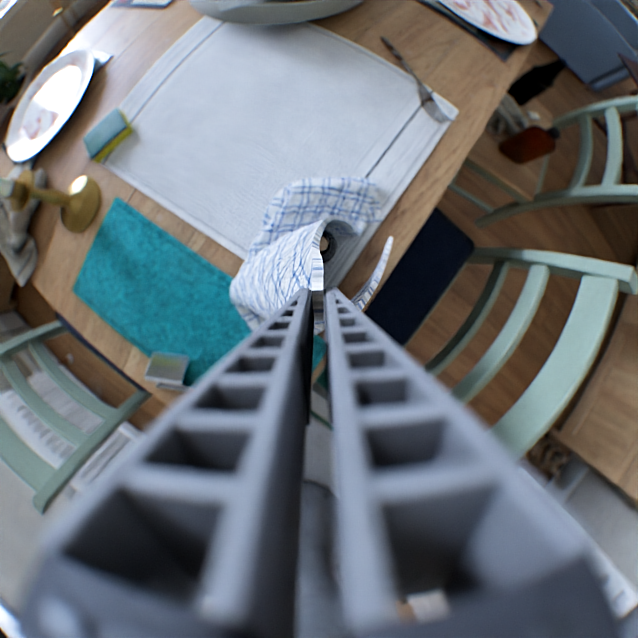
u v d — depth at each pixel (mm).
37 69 885
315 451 587
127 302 422
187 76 376
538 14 360
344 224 345
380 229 430
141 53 360
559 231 1210
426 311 727
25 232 369
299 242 197
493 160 710
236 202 413
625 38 417
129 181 398
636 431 797
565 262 419
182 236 418
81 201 380
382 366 58
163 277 420
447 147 416
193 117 389
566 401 328
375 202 418
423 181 423
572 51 860
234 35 367
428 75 396
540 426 335
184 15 351
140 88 372
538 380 396
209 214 413
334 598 330
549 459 1026
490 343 1264
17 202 248
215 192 409
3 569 214
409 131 409
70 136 375
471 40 383
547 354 1292
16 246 359
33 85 314
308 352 79
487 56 390
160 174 400
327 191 387
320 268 118
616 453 850
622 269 302
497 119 664
